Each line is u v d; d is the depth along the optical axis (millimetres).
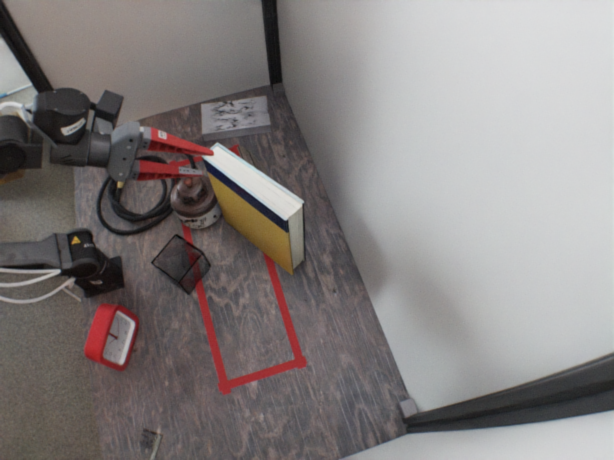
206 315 834
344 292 857
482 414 401
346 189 790
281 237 743
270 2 901
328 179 915
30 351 1461
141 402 747
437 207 439
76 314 1541
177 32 913
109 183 977
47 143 1975
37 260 689
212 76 1060
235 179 705
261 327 822
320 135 869
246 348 802
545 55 228
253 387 765
